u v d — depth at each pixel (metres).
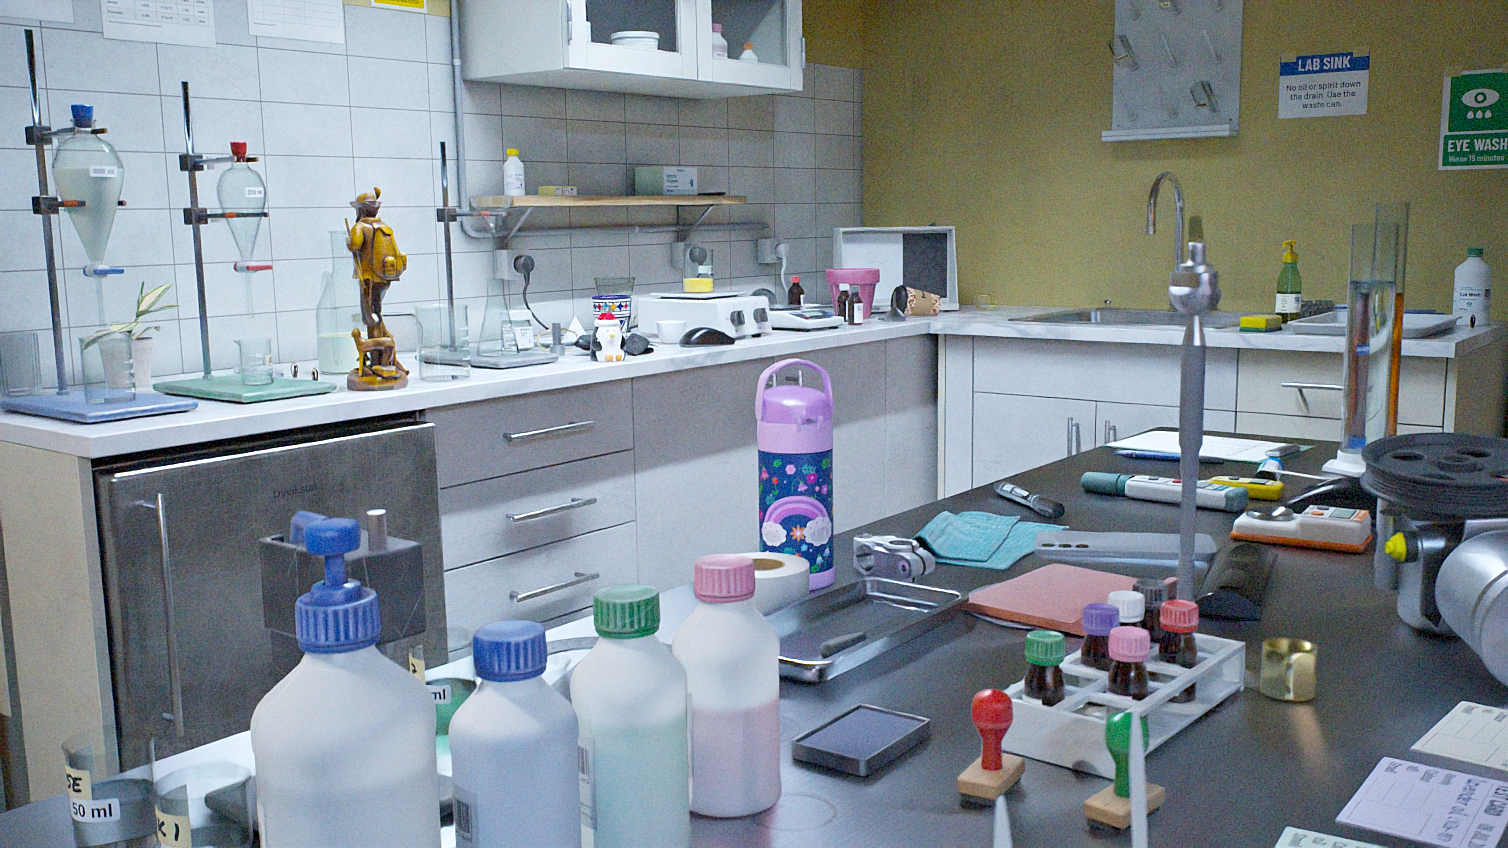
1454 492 0.982
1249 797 0.766
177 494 1.908
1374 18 3.272
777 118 3.862
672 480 2.787
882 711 0.881
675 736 0.691
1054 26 3.771
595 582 2.636
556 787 0.627
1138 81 3.634
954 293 3.777
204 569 1.949
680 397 2.785
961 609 1.127
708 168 3.648
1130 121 3.662
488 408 2.389
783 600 1.114
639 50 2.933
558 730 0.626
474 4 2.924
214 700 1.979
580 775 0.694
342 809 0.548
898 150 4.129
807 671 0.952
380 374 2.227
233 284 2.600
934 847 0.712
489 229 3.078
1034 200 3.877
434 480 2.259
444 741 0.867
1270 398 2.988
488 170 3.061
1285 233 3.465
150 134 2.449
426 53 2.903
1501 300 3.185
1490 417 3.058
